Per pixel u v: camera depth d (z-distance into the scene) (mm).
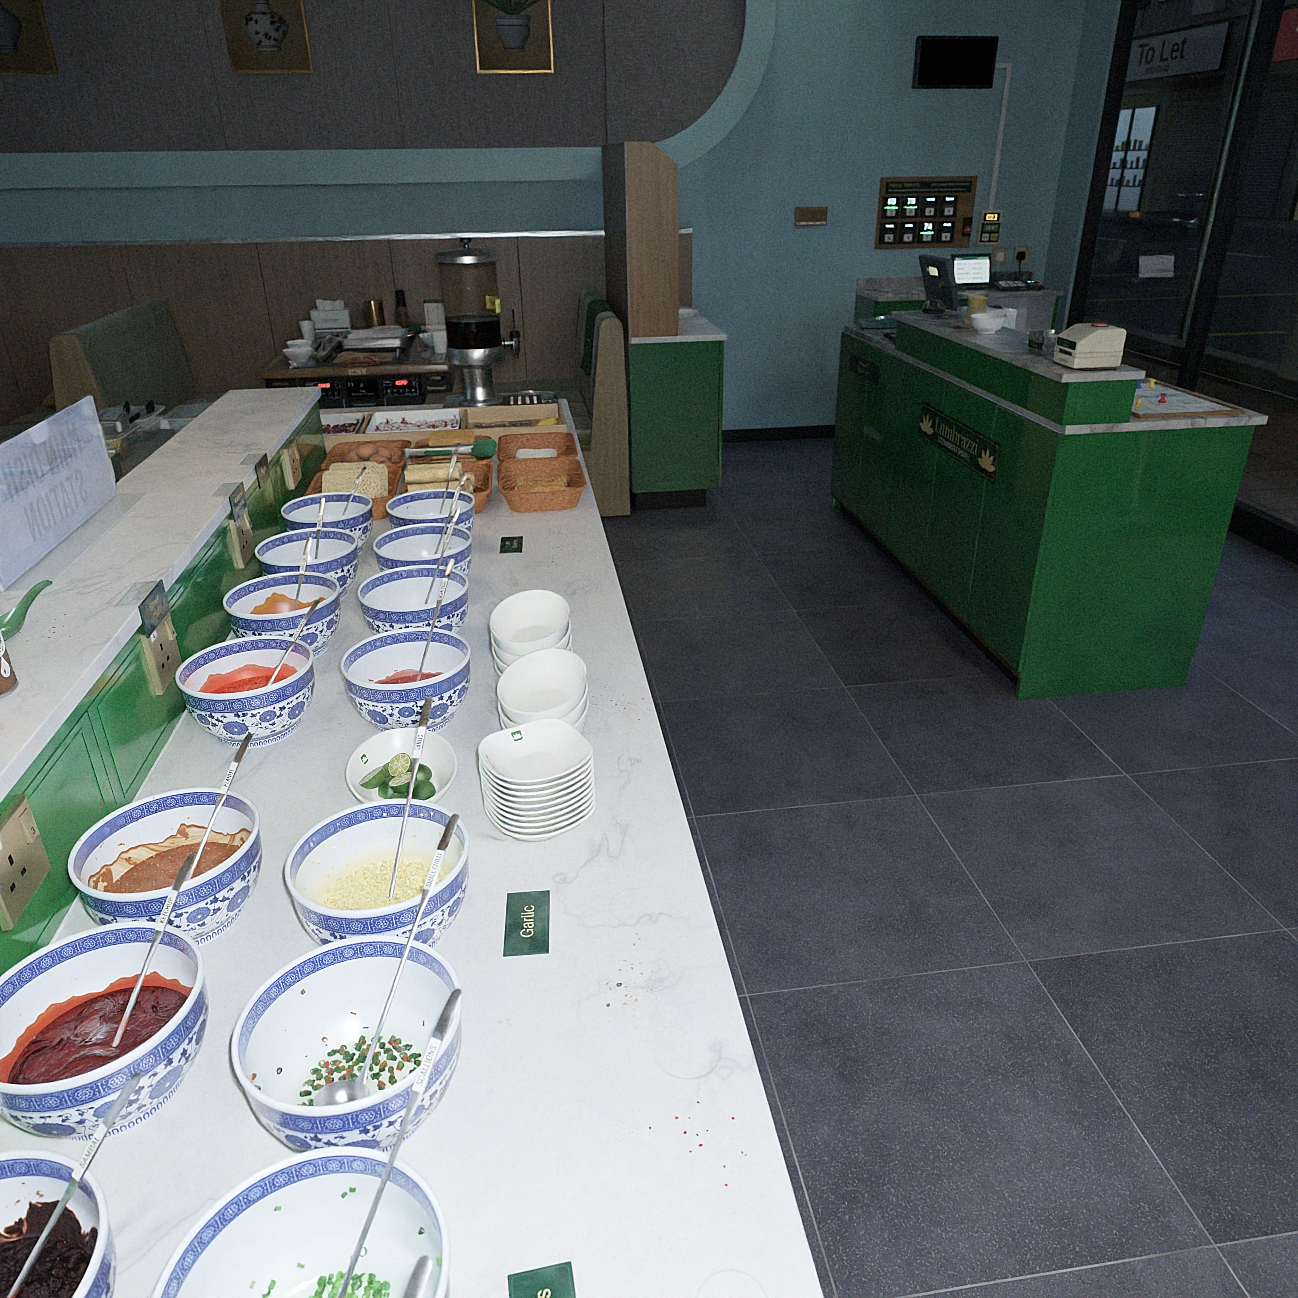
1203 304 4410
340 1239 659
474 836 1105
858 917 2144
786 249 5384
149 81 4626
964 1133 1664
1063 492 2710
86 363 3972
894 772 2652
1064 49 5145
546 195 5091
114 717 1138
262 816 1144
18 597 1238
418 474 2116
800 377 5710
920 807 2507
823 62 5007
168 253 4938
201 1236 600
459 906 929
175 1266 580
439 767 1191
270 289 5079
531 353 5410
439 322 4918
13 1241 658
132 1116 745
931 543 3524
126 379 4310
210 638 1494
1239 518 4270
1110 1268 1459
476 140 4932
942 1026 1871
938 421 3377
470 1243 687
